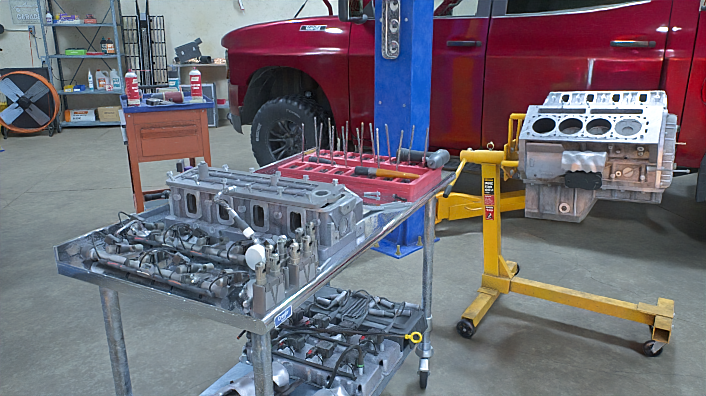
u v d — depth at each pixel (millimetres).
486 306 2764
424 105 3475
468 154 2771
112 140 7100
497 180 2741
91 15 7554
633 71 3440
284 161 2112
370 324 2048
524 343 2571
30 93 7237
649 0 3368
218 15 8179
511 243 3735
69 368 2399
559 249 3633
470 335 2594
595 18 3507
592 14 3515
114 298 1367
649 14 3367
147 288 1180
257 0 8211
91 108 8173
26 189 5007
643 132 2211
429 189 1861
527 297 3001
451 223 4112
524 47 3717
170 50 8207
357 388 1734
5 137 7206
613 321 2757
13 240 3825
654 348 2438
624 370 2369
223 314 1091
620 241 3761
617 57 3453
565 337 2619
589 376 2330
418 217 3683
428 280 2154
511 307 2897
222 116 8624
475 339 2606
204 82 8426
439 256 3533
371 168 1855
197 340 2607
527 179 2531
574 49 3572
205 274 1209
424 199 1785
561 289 2727
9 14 7703
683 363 2416
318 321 2000
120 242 1324
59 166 5812
